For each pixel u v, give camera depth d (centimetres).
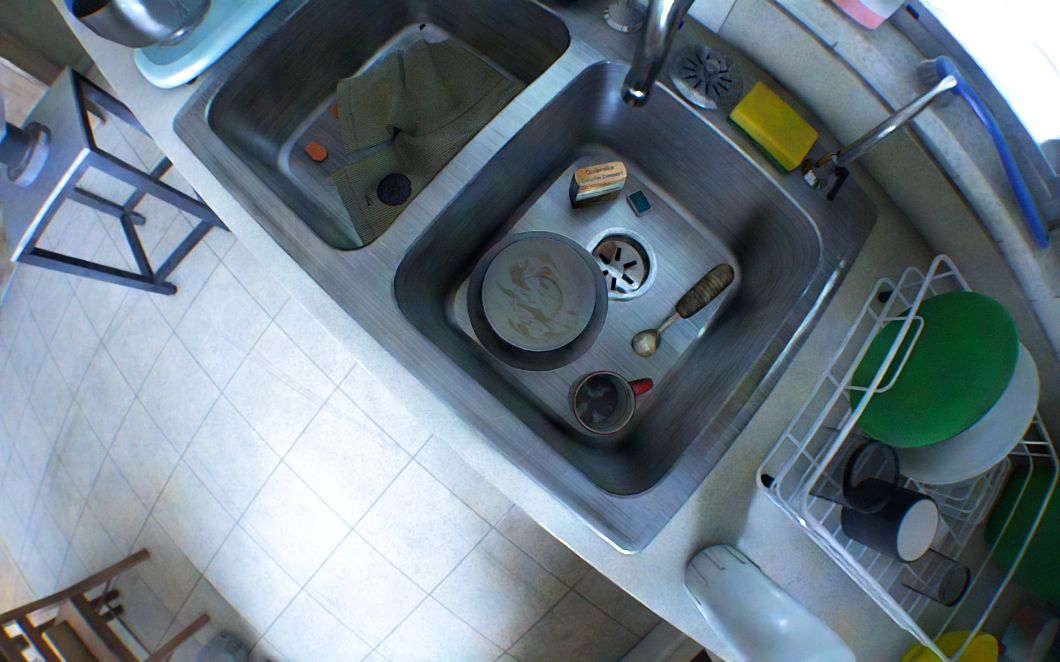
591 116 59.1
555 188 66.7
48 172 67.3
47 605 78.3
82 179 141.3
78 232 140.1
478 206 53.7
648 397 65.2
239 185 47.1
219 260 139.3
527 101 47.6
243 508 135.3
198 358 137.7
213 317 138.4
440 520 135.6
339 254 46.8
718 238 65.7
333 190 66.7
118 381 137.1
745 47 47.0
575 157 66.8
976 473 27.4
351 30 59.5
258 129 59.4
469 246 61.1
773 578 45.4
